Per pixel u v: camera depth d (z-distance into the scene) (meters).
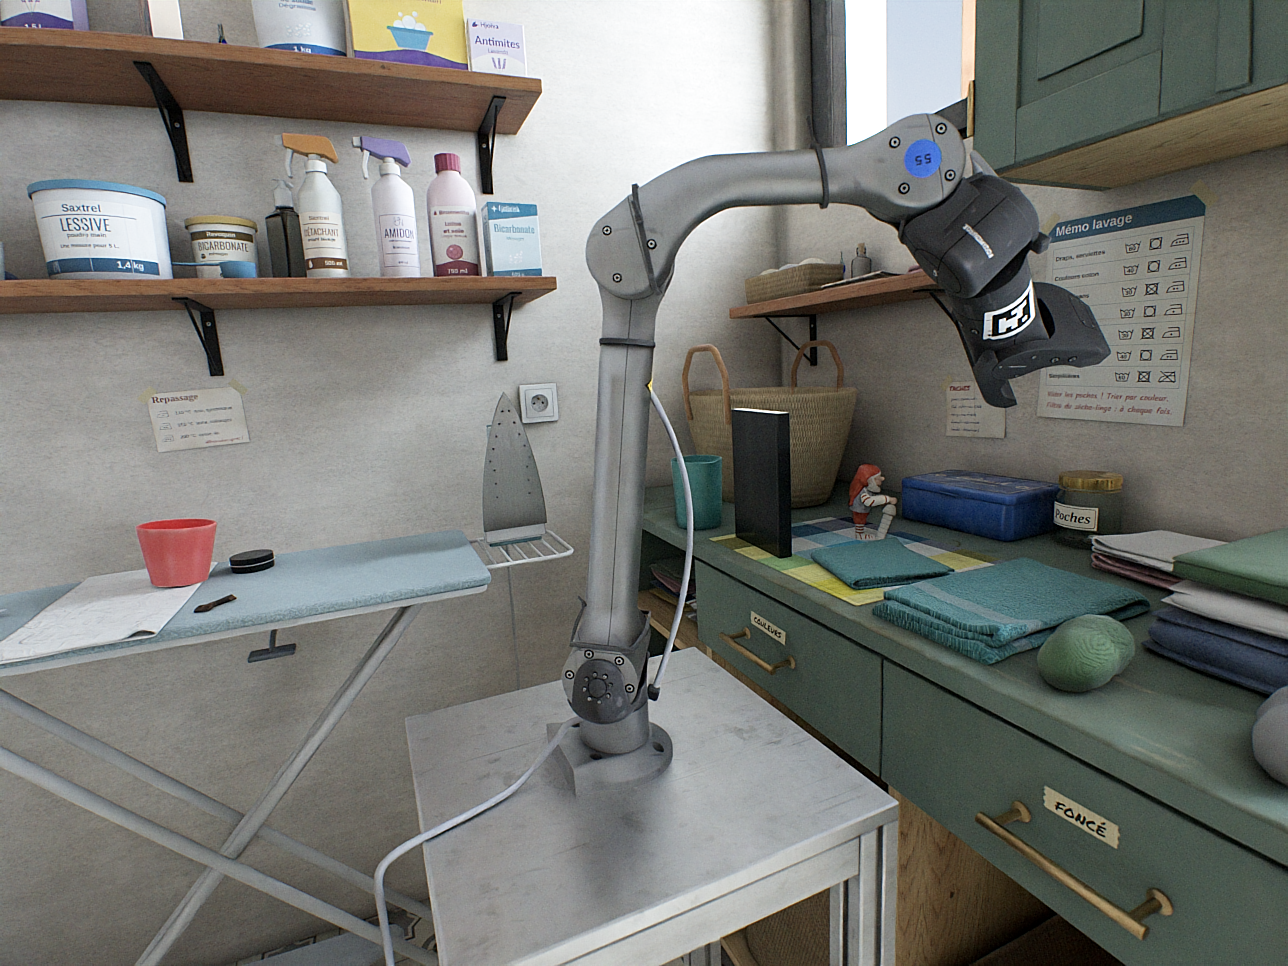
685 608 1.399
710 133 1.501
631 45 1.401
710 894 0.456
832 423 1.175
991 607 0.667
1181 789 0.420
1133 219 0.879
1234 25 0.546
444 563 1.092
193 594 0.995
